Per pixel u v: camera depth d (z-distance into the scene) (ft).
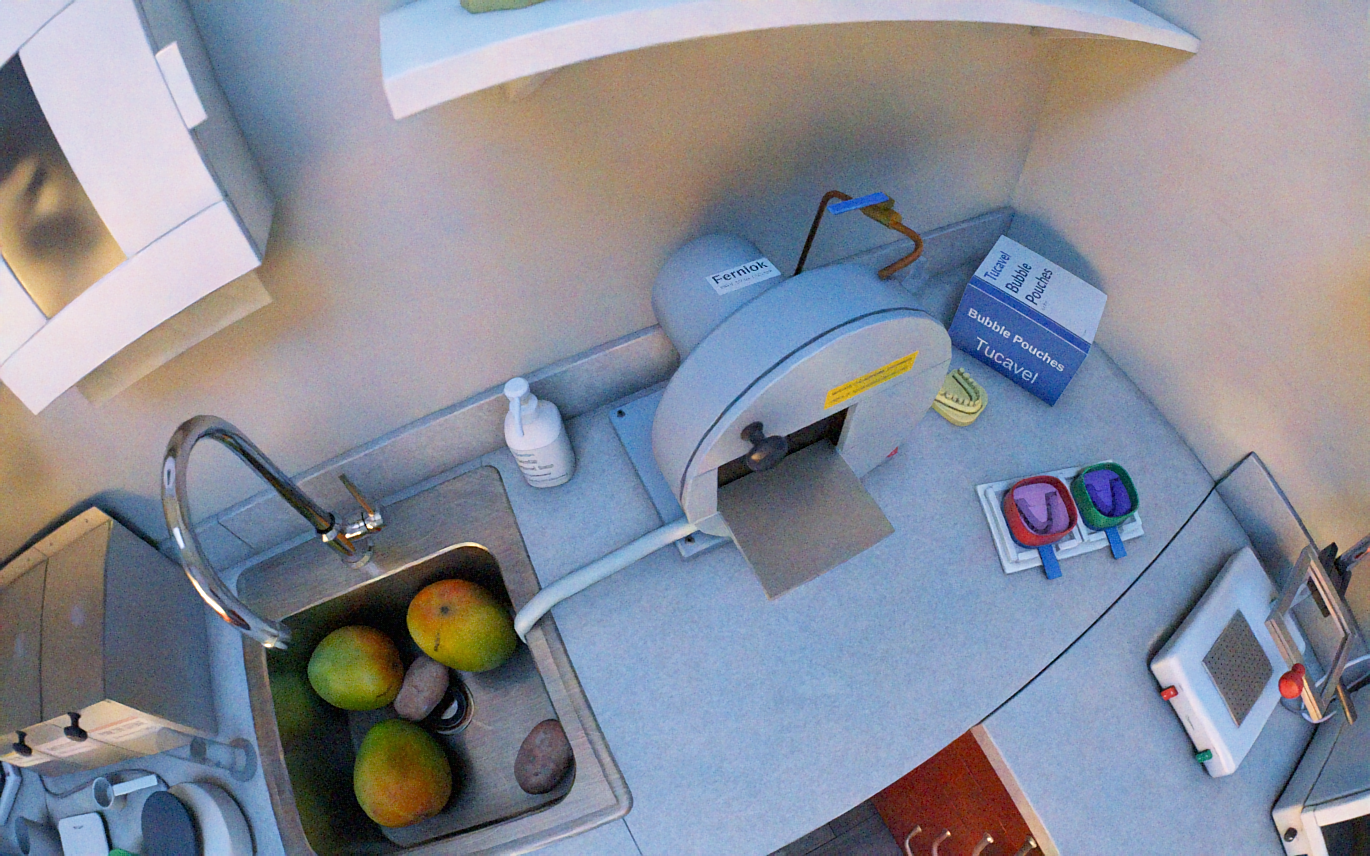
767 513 1.729
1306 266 1.287
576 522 2.245
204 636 1.917
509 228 1.754
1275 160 1.245
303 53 1.030
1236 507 1.953
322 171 1.300
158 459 1.612
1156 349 2.290
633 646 1.948
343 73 1.130
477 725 2.271
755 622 1.977
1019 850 1.593
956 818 2.246
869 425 1.779
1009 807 1.731
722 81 1.659
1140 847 1.243
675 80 1.594
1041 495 2.067
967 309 2.481
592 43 0.771
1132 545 1.986
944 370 1.744
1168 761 1.418
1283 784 1.140
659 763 1.701
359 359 1.835
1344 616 0.987
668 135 1.745
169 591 1.793
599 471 2.376
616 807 1.605
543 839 1.536
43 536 1.423
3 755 0.967
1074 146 2.276
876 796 3.419
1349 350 1.169
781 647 1.916
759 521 1.715
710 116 1.750
